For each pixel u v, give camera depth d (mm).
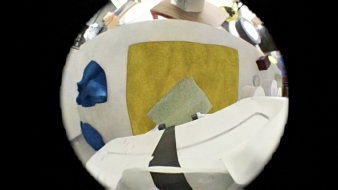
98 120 261
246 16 766
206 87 232
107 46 208
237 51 207
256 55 207
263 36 618
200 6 248
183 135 57
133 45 208
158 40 211
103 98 220
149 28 202
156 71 225
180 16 304
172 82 230
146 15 891
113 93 239
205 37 207
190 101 212
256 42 738
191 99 212
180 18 308
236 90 231
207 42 211
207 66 221
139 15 883
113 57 217
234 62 215
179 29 204
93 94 185
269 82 178
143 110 244
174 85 232
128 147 56
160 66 223
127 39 207
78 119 286
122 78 231
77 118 277
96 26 459
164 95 224
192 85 209
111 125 262
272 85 163
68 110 196
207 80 228
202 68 223
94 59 214
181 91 208
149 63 221
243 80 229
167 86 232
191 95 209
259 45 875
